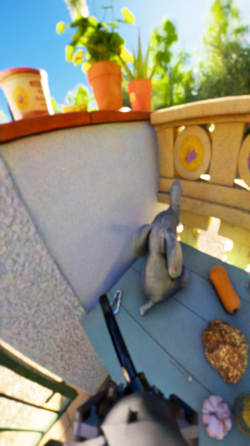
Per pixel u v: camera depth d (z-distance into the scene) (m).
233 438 0.190
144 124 0.491
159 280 0.358
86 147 0.343
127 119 0.406
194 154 0.467
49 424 0.476
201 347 0.311
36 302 0.317
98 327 0.375
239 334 0.288
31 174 0.259
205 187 0.477
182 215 0.626
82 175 0.355
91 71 0.348
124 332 0.359
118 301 0.422
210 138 0.418
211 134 0.434
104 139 0.378
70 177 0.330
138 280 0.485
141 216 0.619
